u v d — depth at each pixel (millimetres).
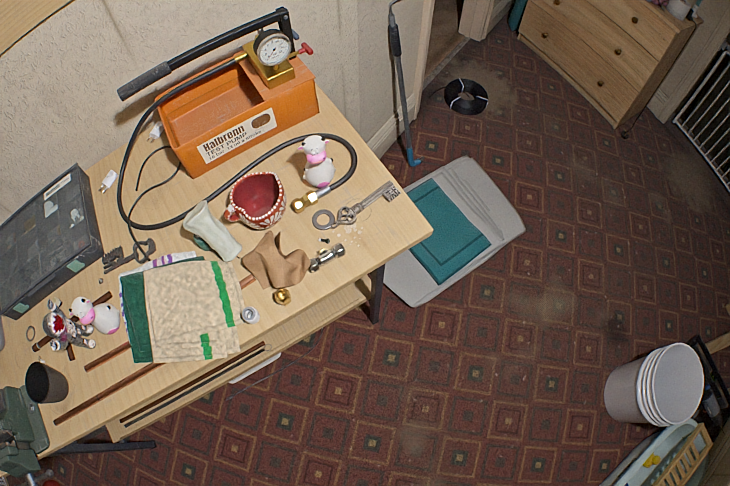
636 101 1711
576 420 1303
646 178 1775
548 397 1350
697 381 1017
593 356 1407
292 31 793
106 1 553
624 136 1861
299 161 809
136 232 745
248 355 1200
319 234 740
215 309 648
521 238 1629
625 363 1385
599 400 1329
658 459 1121
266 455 1277
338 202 768
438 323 1485
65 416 563
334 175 794
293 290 696
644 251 1597
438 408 1352
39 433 541
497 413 1335
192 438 1290
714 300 1475
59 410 580
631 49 1486
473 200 1680
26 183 731
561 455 1248
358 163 805
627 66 1571
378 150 1708
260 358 1173
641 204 1706
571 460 1235
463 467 1255
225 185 774
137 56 711
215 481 1223
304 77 757
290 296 683
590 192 1729
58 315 551
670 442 1180
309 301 688
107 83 711
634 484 1149
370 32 1105
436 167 1775
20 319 655
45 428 555
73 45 576
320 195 754
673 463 976
